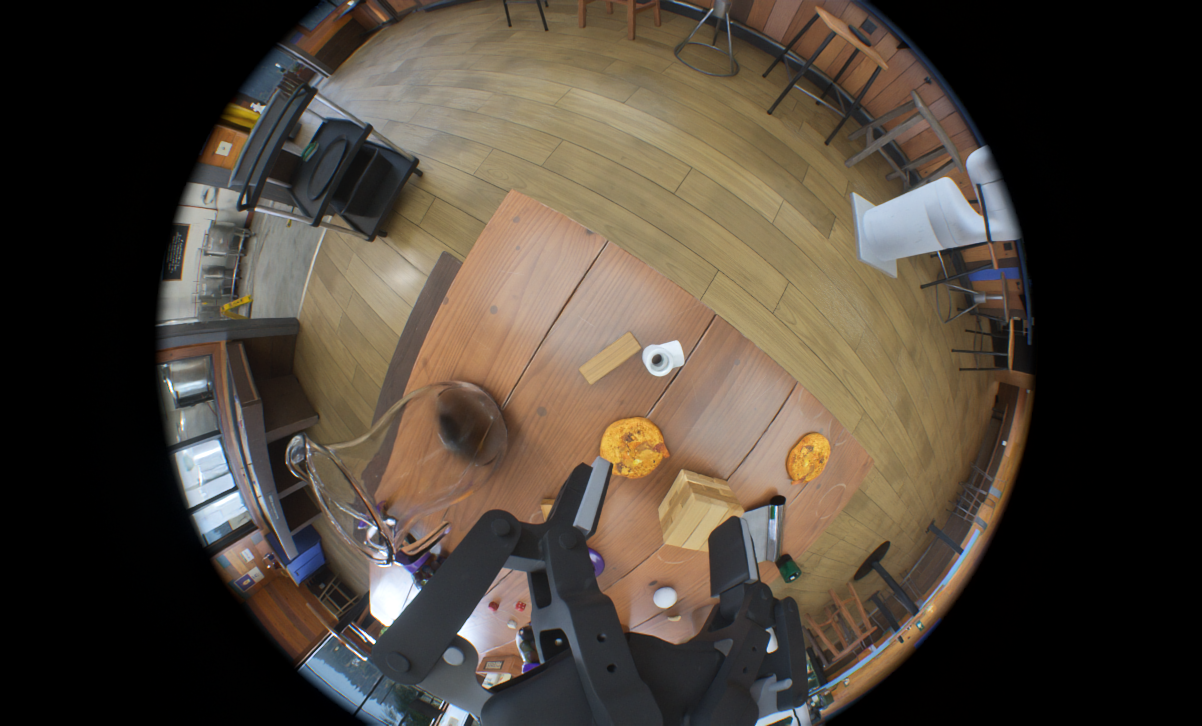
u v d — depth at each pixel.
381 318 1.176
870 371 0.957
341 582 1.766
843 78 0.546
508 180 1.056
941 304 0.811
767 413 0.313
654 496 0.336
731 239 0.993
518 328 0.334
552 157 1.029
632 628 0.371
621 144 0.997
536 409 0.340
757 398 0.313
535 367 0.336
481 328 0.338
